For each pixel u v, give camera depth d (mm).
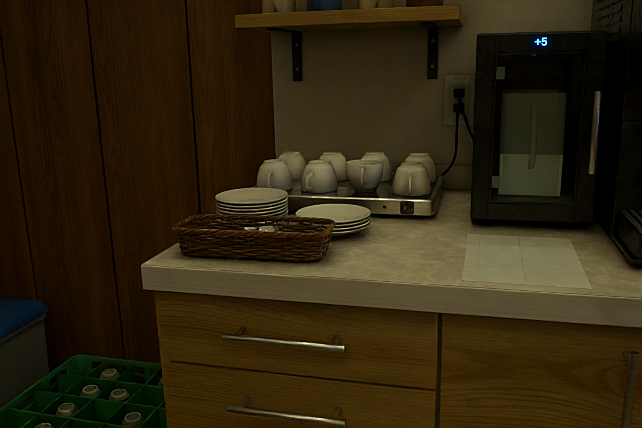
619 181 1016
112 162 1751
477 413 933
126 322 1873
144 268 982
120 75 1679
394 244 1065
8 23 1729
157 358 1876
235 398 1039
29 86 1761
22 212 1874
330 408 996
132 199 1763
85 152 1766
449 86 1453
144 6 1613
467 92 1446
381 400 969
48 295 1925
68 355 1963
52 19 1691
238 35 1568
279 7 1362
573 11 1354
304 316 968
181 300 1019
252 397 1030
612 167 1051
